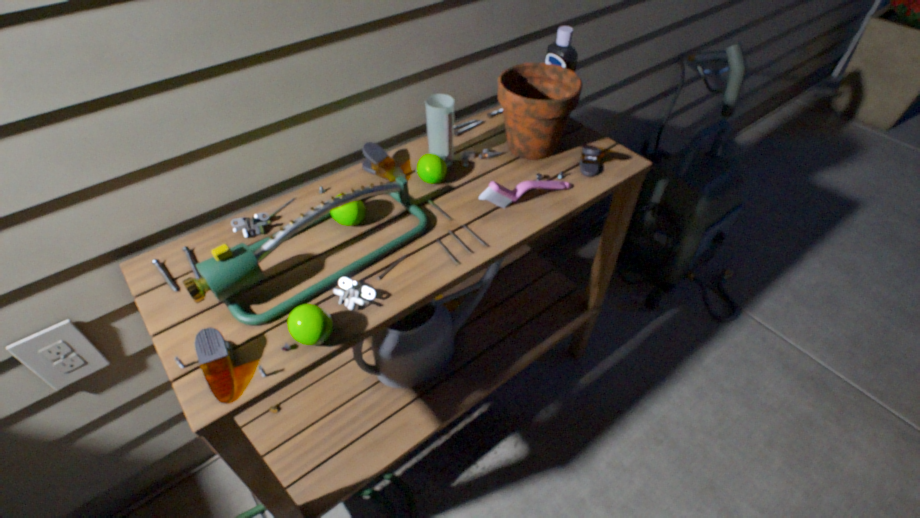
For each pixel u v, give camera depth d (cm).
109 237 77.4
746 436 132.7
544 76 97.9
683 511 119.8
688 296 165.6
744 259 177.5
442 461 127.6
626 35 131.3
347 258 80.0
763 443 131.4
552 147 97.3
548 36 113.6
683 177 146.8
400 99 97.5
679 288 168.0
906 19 214.4
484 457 128.4
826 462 128.1
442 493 122.3
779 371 146.3
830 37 233.4
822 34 225.1
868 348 152.0
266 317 70.2
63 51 61.0
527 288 136.1
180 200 81.2
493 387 115.8
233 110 78.1
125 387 96.1
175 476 123.7
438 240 82.5
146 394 100.9
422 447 130.0
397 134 102.6
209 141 78.4
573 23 116.4
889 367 147.5
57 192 69.2
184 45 68.6
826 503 121.2
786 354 150.3
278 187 91.9
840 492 123.0
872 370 146.7
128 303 86.6
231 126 79.2
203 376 65.2
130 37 64.4
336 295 75.7
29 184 66.7
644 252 164.9
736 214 156.6
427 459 127.9
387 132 99.8
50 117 64.3
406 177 94.6
